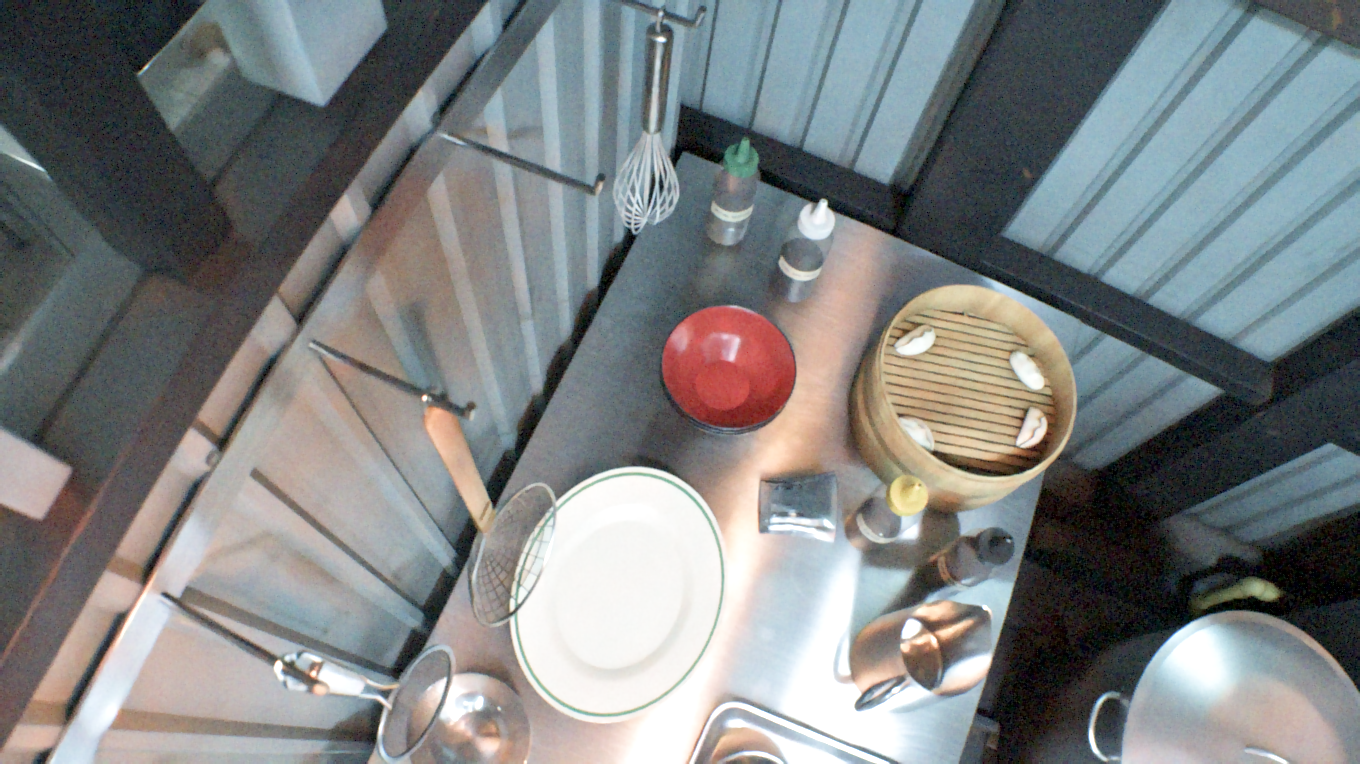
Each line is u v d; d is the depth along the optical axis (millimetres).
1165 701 987
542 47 722
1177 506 1683
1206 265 1213
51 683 419
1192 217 1148
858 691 1036
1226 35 901
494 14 591
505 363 1037
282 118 462
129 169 342
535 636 1002
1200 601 1787
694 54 1318
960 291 1106
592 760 989
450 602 1046
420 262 687
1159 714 981
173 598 471
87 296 415
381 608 949
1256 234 1115
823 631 1061
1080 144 1136
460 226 703
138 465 400
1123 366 1538
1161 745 964
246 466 516
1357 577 1763
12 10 257
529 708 1007
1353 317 1144
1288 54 884
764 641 1053
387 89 484
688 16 1112
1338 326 1173
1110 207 1210
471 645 1029
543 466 1117
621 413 1150
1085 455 1849
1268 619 1040
